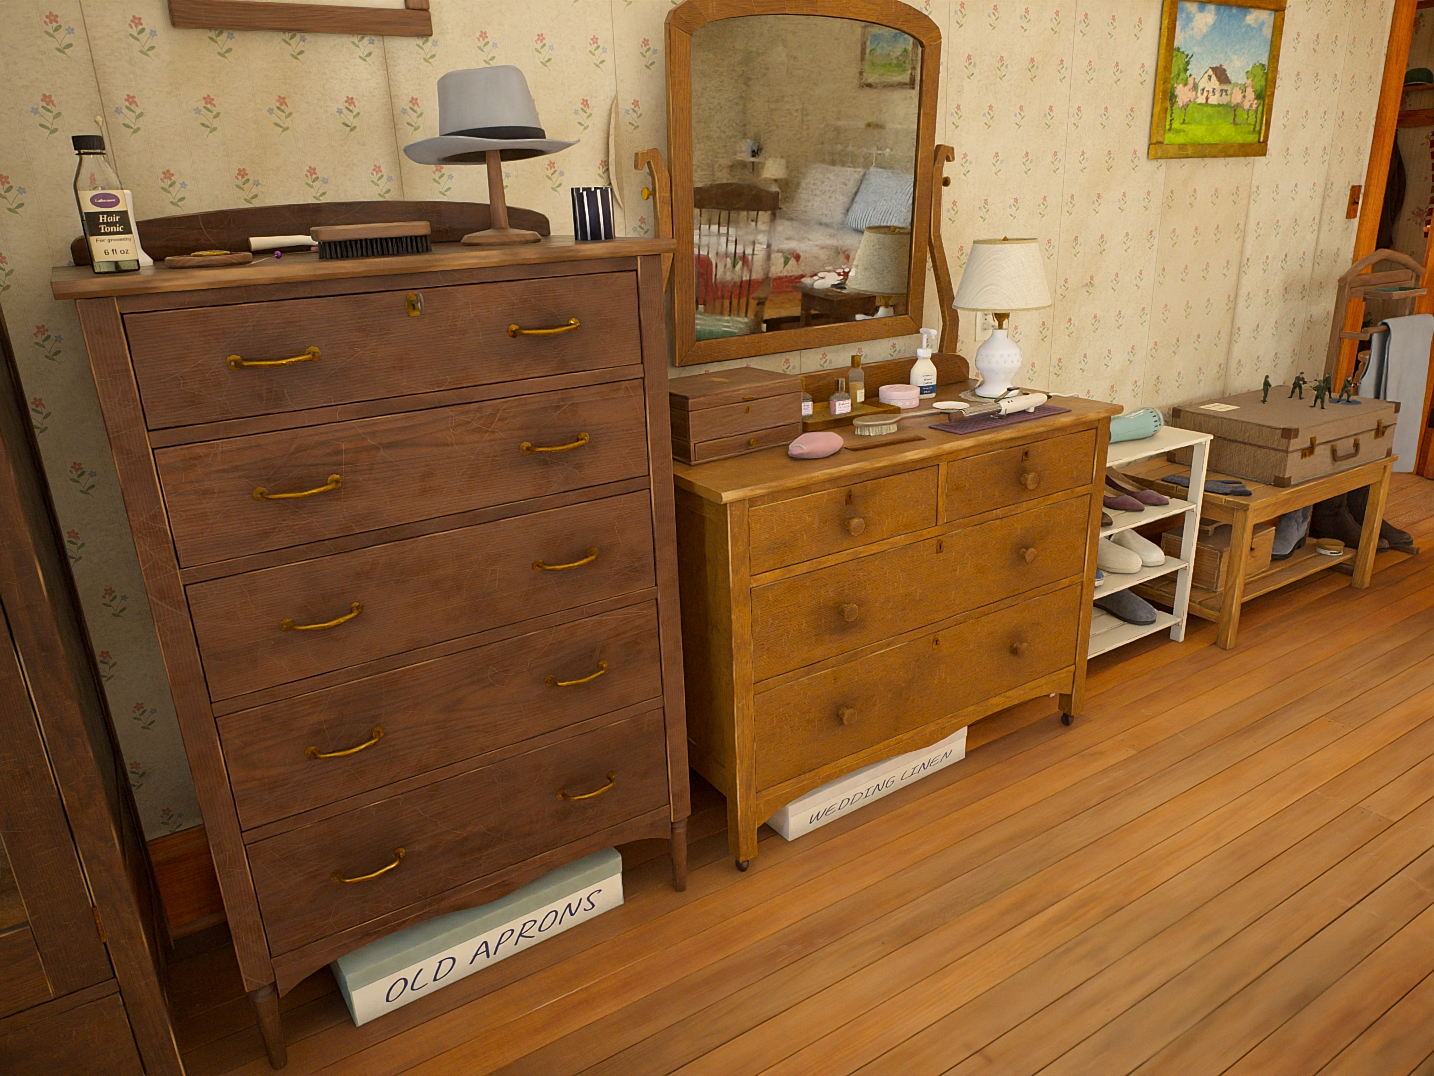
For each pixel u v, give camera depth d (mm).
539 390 1551
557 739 1741
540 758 1734
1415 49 6184
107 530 1717
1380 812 2165
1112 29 2685
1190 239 3105
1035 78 2583
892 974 1779
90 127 1555
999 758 2430
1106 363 3045
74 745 1234
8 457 1120
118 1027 1360
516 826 1744
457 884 1711
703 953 1846
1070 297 2878
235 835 1475
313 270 1315
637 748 1843
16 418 1468
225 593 1381
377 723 1554
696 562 1931
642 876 2062
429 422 1472
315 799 1532
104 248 1256
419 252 1472
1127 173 2869
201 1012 1754
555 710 1724
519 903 1834
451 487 1517
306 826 1536
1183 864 2030
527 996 1762
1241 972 1749
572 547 1657
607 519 1679
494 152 1609
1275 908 1897
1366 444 3056
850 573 1975
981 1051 1613
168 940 1892
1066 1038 1630
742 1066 1604
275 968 1570
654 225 2038
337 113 1736
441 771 1635
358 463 1432
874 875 2036
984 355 2366
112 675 1782
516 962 1842
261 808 1490
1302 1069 1554
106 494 1701
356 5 1693
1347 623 3069
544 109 1927
